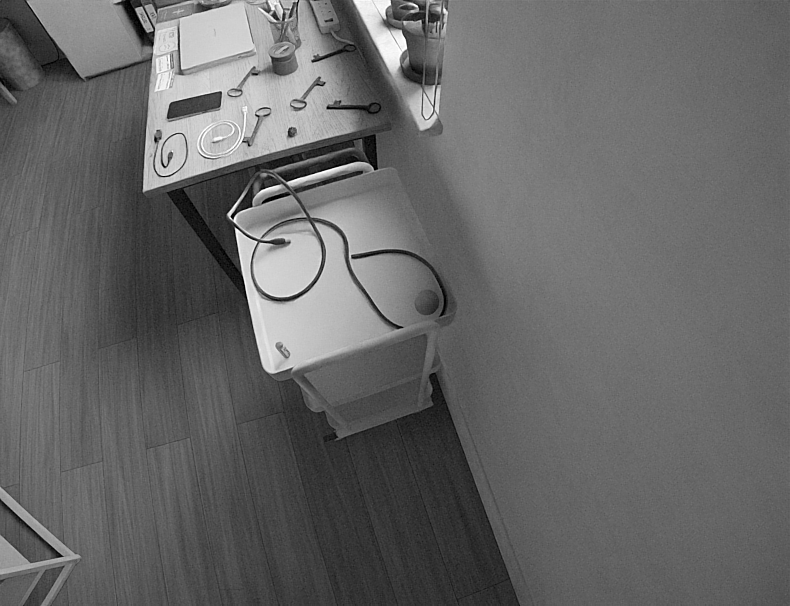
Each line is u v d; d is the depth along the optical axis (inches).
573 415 20.74
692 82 8.74
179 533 46.56
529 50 14.97
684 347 11.72
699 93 8.66
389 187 34.26
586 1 11.09
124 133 76.04
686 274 10.92
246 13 44.83
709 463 11.56
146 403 53.47
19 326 57.29
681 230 10.66
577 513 23.11
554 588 31.47
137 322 58.59
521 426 29.60
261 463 51.11
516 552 42.07
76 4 68.94
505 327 27.51
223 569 45.14
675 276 11.39
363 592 44.98
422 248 31.78
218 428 52.69
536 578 36.51
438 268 29.40
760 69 7.06
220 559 45.62
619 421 16.45
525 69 15.74
